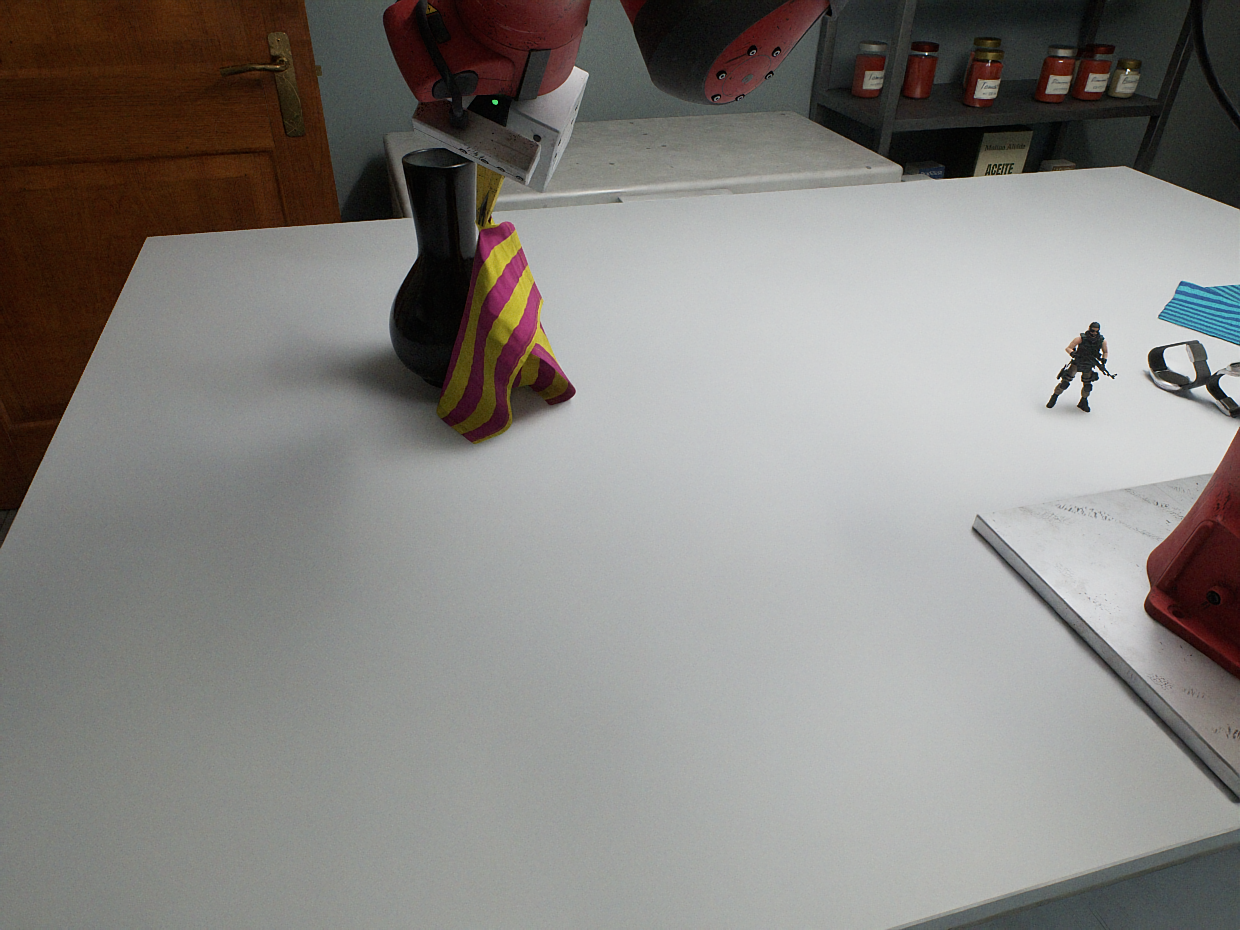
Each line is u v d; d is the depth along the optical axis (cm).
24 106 175.1
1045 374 105.2
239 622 68.7
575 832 54.2
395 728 60.5
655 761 58.6
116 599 70.6
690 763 58.5
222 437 90.7
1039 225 150.1
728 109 240.9
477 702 62.5
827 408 97.6
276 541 76.9
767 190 185.3
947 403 99.0
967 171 248.3
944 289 126.2
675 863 52.6
